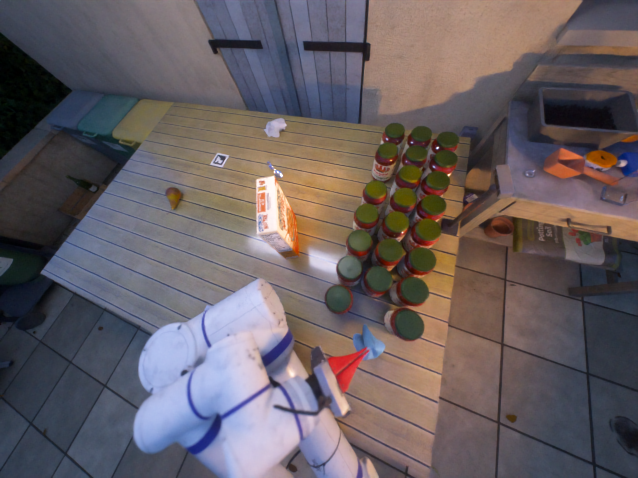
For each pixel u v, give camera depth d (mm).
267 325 519
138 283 934
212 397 373
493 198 782
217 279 884
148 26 1174
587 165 668
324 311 770
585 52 711
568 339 1175
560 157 683
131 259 990
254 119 1239
